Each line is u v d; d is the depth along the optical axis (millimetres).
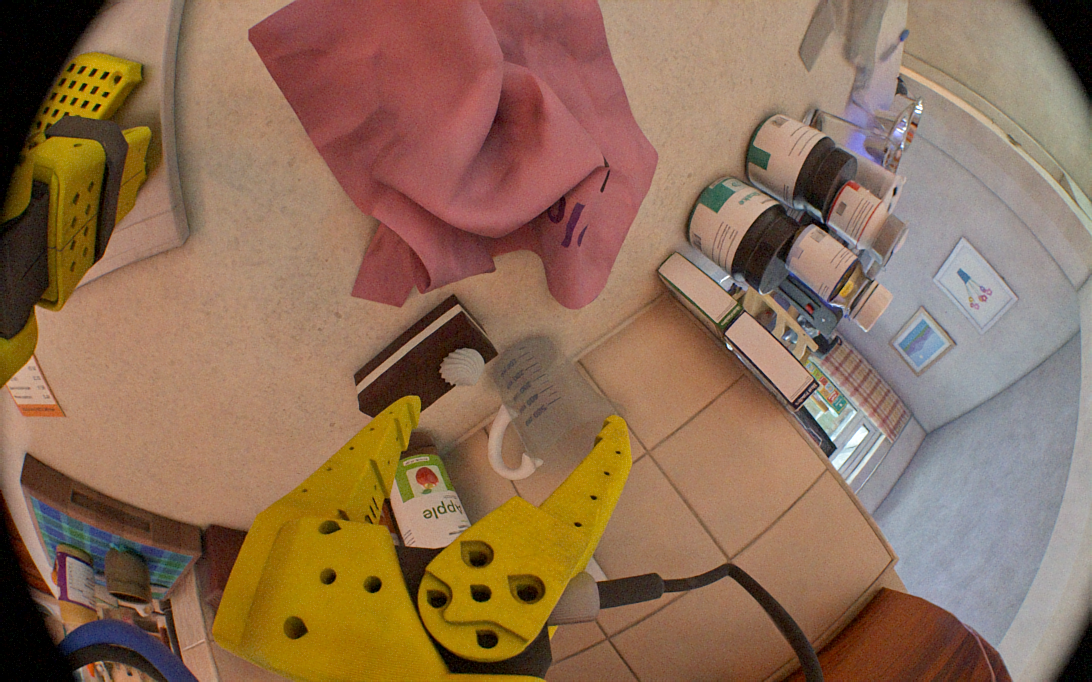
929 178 998
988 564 389
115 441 100
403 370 241
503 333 331
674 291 393
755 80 231
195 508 211
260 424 223
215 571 203
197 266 116
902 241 337
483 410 410
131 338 93
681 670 234
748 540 282
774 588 248
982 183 632
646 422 373
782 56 213
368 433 87
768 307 2366
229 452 213
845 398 2569
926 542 951
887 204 345
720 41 184
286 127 107
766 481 303
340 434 296
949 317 1323
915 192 1162
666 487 334
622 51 170
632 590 56
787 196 298
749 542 281
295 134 114
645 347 416
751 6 156
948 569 629
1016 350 762
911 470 1758
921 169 1019
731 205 300
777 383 286
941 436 1591
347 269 194
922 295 1510
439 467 345
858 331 2389
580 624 287
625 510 335
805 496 281
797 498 284
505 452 403
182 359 137
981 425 1057
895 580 196
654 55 181
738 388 358
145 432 128
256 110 88
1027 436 509
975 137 507
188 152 73
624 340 428
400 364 245
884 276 1806
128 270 74
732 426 342
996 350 950
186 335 132
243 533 286
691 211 343
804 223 352
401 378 241
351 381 262
